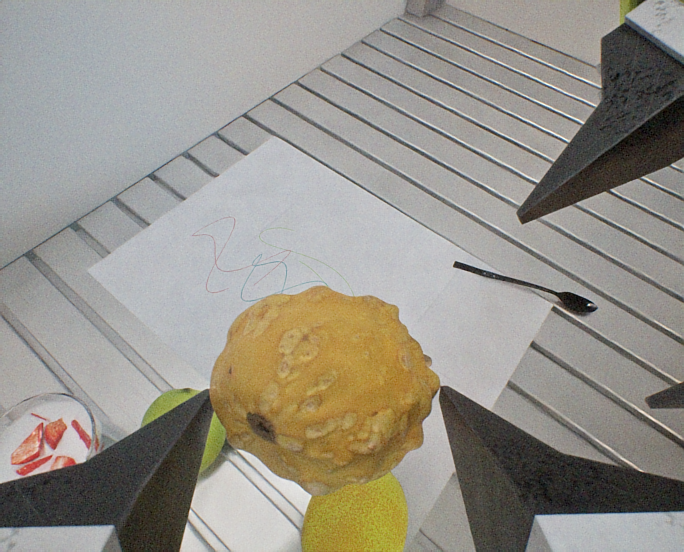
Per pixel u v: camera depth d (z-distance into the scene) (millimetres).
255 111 609
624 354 441
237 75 555
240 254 475
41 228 462
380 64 686
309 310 114
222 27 496
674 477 372
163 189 523
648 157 142
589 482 84
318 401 101
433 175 557
